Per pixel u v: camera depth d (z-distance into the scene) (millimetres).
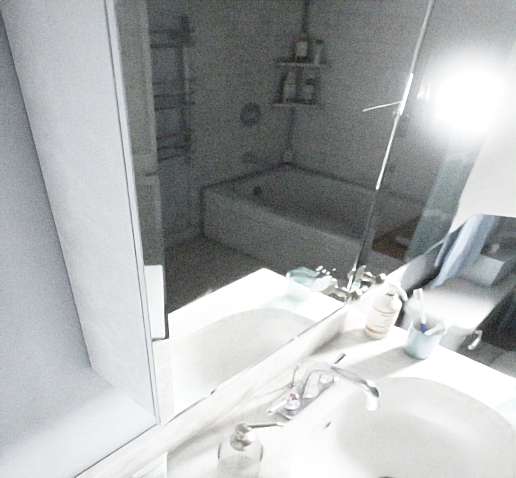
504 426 898
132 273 370
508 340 2027
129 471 724
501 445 906
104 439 668
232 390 839
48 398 540
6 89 337
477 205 1048
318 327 984
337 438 972
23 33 303
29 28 296
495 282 1467
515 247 1757
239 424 675
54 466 617
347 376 812
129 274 374
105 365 523
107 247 376
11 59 330
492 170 992
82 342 531
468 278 1497
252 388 900
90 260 410
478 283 1479
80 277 444
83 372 559
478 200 1041
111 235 361
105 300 432
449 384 973
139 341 428
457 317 1316
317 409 898
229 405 864
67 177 361
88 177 340
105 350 499
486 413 933
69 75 293
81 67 281
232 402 867
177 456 794
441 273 1312
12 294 431
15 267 419
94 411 616
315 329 978
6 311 437
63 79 299
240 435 682
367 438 998
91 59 271
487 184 1012
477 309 1355
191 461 786
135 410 686
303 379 892
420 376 990
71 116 315
